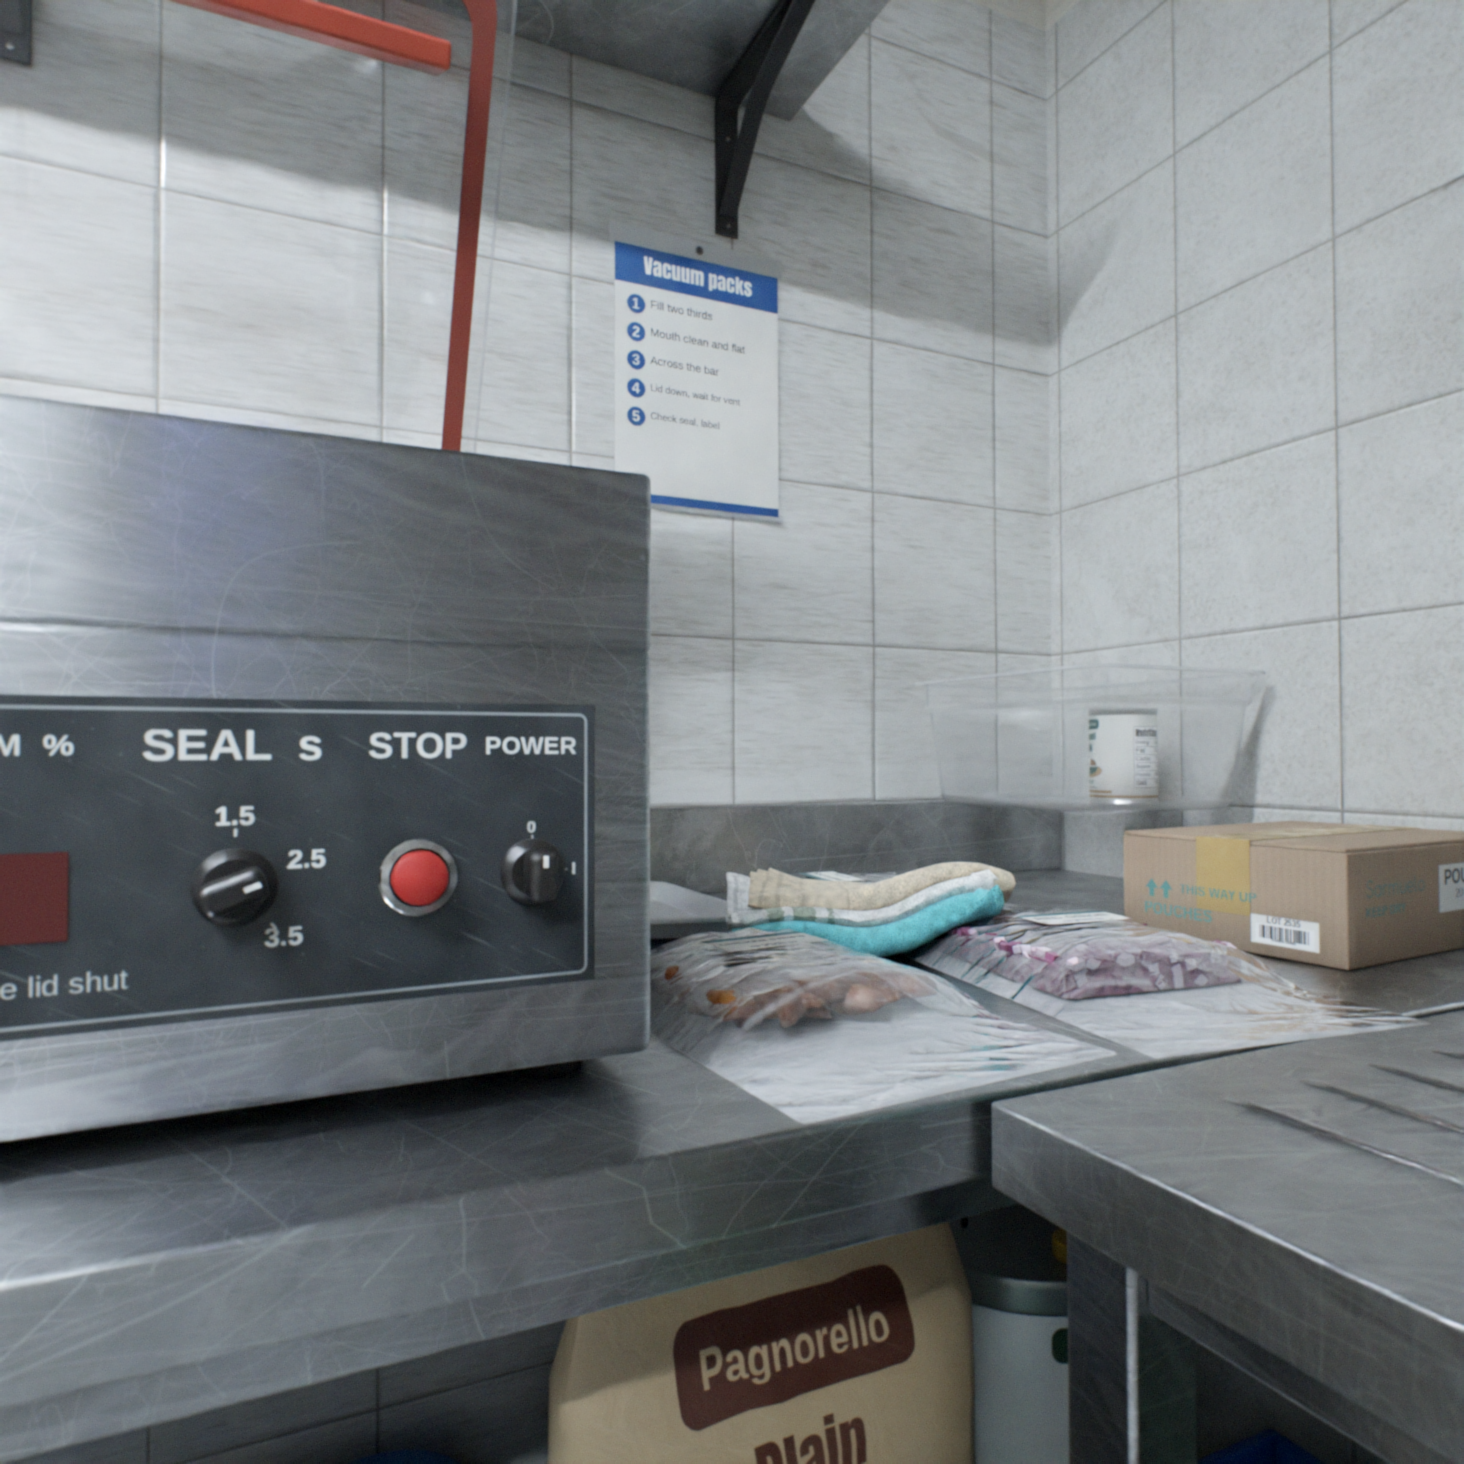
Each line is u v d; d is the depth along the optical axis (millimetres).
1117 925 713
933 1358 806
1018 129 1405
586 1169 388
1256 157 1124
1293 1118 431
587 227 1126
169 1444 926
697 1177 406
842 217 1274
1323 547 1050
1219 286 1167
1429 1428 287
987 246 1376
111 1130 429
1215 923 824
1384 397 994
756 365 1211
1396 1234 333
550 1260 379
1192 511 1199
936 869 798
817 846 1214
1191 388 1201
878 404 1293
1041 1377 971
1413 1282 303
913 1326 802
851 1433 763
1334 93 1042
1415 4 969
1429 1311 288
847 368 1273
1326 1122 434
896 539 1301
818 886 861
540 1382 1077
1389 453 989
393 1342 385
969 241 1363
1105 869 1320
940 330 1338
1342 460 1032
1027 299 1406
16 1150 407
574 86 1122
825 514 1254
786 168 1240
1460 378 930
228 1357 361
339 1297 347
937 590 1328
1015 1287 976
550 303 1105
